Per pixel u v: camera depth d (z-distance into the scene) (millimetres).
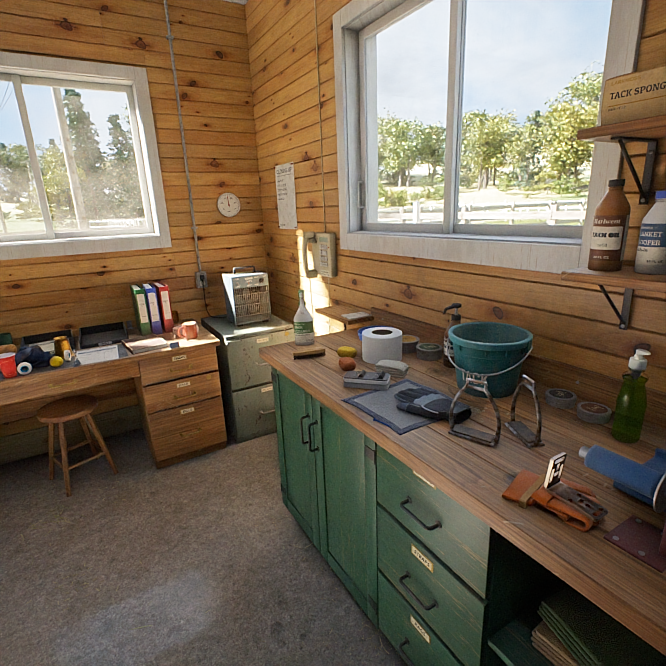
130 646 1517
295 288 2887
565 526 774
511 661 947
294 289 2904
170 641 1529
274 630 1554
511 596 1009
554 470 807
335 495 1557
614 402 1174
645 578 662
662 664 861
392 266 1944
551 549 724
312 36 2170
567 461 965
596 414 1110
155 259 2855
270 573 1798
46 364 2182
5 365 2010
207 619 1606
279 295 3151
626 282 930
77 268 2638
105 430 2938
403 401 1266
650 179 1022
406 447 1046
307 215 2557
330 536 1666
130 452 2761
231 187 3002
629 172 1065
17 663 1475
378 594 1389
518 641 990
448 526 1016
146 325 2632
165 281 2918
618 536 738
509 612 1022
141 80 2572
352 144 2084
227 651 1486
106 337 2640
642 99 884
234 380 2671
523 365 1406
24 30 2269
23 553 1961
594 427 1102
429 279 1751
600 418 1109
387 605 1350
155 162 2709
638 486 702
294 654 1467
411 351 1703
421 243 1728
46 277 2575
